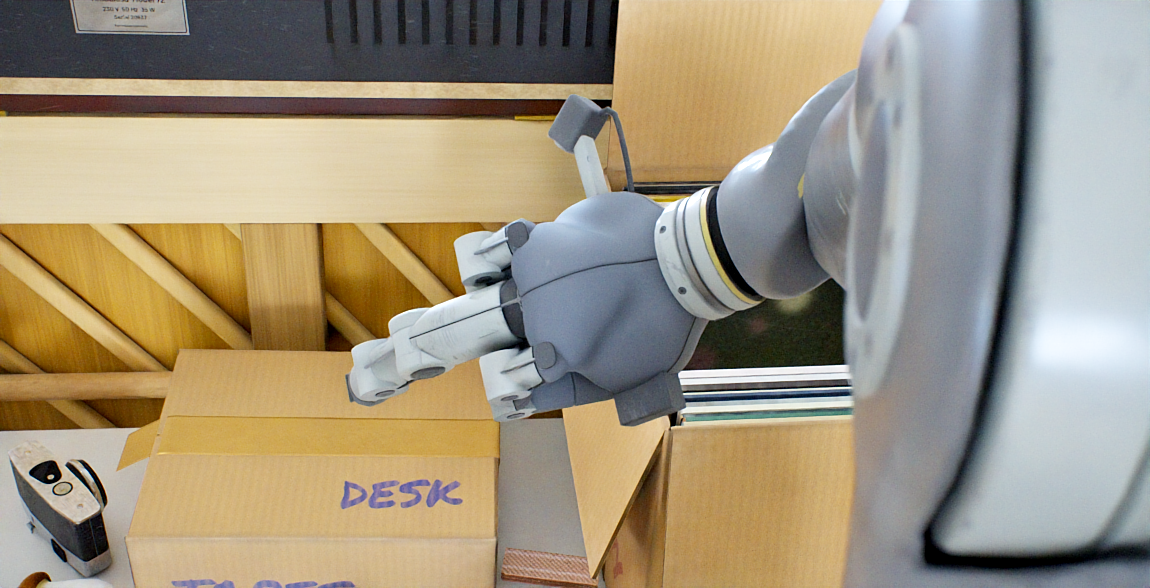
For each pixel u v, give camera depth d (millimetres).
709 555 1005
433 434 1218
